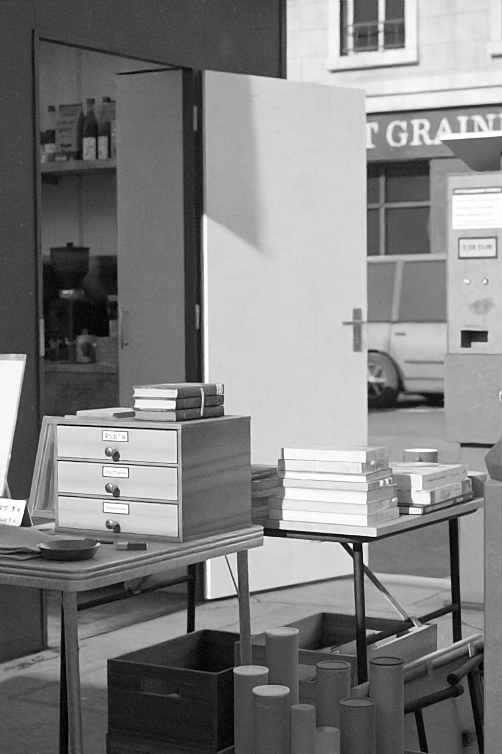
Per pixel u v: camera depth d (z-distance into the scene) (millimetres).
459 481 3474
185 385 3069
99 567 2704
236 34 6350
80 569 2671
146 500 2989
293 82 6380
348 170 6609
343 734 2721
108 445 3028
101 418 3056
